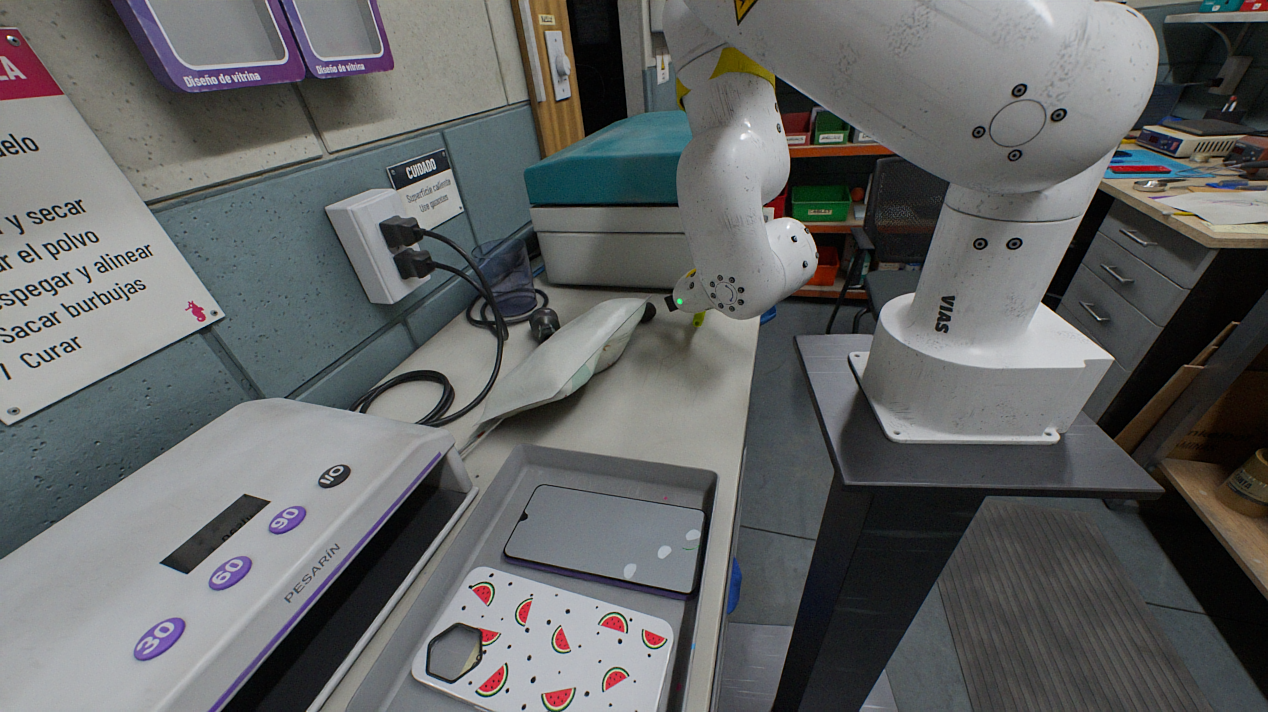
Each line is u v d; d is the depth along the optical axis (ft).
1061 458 1.129
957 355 1.110
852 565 1.665
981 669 3.462
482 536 1.205
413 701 0.911
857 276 5.854
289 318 1.524
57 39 0.986
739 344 1.866
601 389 1.705
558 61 2.919
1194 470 3.898
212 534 0.903
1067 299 5.155
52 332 1.014
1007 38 0.615
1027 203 0.915
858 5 0.691
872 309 5.105
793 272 1.384
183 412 1.267
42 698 0.681
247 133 1.350
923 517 1.462
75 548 0.908
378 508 0.990
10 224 0.944
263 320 1.446
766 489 5.021
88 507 0.997
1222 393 3.542
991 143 0.677
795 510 4.768
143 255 1.147
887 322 1.259
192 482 1.031
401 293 1.802
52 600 0.816
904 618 1.851
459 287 2.334
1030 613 3.750
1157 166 4.785
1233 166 4.340
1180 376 3.714
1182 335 3.890
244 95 1.333
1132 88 0.602
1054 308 6.655
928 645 3.638
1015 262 0.980
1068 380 1.057
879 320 1.285
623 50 4.888
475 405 1.679
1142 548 4.109
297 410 1.239
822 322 7.723
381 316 1.883
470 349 2.034
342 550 0.917
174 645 0.728
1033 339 1.131
